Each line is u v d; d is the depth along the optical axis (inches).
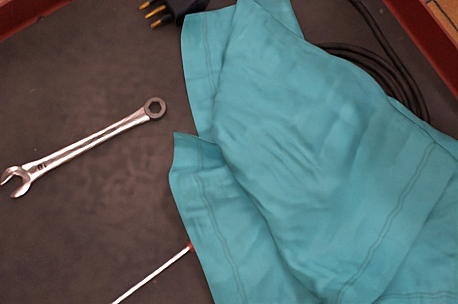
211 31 18.98
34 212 17.49
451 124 18.51
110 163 17.92
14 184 17.69
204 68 18.66
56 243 17.28
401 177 17.14
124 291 16.98
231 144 16.56
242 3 18.42
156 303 16.92
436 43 18.48
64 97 18.41
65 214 17.50
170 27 19.10
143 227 17.46
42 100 18.37
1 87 18.45
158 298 16.96
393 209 17.12
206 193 16.74
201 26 18.93
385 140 17.38
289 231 16.50
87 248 17.26
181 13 18.41
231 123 16.91
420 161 17.04
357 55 18.78
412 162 17.11
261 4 18.96
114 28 19.05
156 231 17.44
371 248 16.93
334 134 16.71
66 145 18.03
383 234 17.04
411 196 16.98
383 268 16.44
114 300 16.73
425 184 16.87
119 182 17.78
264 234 16.96
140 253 17.26
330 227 16.94
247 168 16.41
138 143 18.10
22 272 17.04
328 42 18.88
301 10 19.37
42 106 18.32
